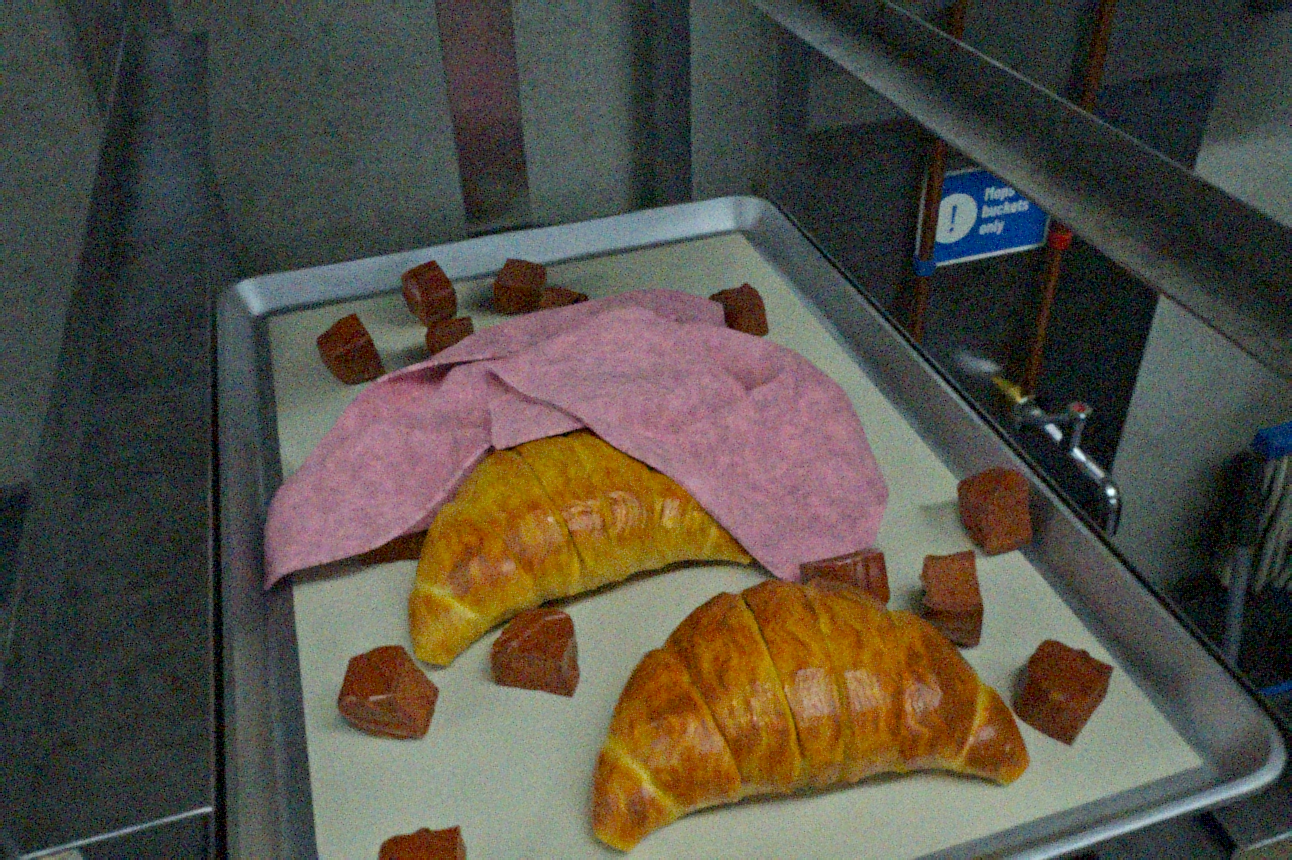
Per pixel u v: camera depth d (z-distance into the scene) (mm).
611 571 428
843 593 380
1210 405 1369
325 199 890
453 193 920
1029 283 1162
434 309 607
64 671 227
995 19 981
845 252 1069
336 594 452
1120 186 390
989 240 1113
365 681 382
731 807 366
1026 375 1206
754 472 479
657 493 437
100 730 215
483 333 553
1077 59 1030
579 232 678
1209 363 1325
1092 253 1165
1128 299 1219
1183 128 1109
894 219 1065
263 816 362
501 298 616
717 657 358
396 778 380
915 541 466
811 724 343
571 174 942
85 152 815
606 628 432
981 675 407
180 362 320
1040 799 364
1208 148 1138
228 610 422
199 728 214
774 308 622
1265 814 360
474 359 535
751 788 351
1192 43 1059
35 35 763
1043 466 1333
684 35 857
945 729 353
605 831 348
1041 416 1128
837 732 344
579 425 457
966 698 361
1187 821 1344
